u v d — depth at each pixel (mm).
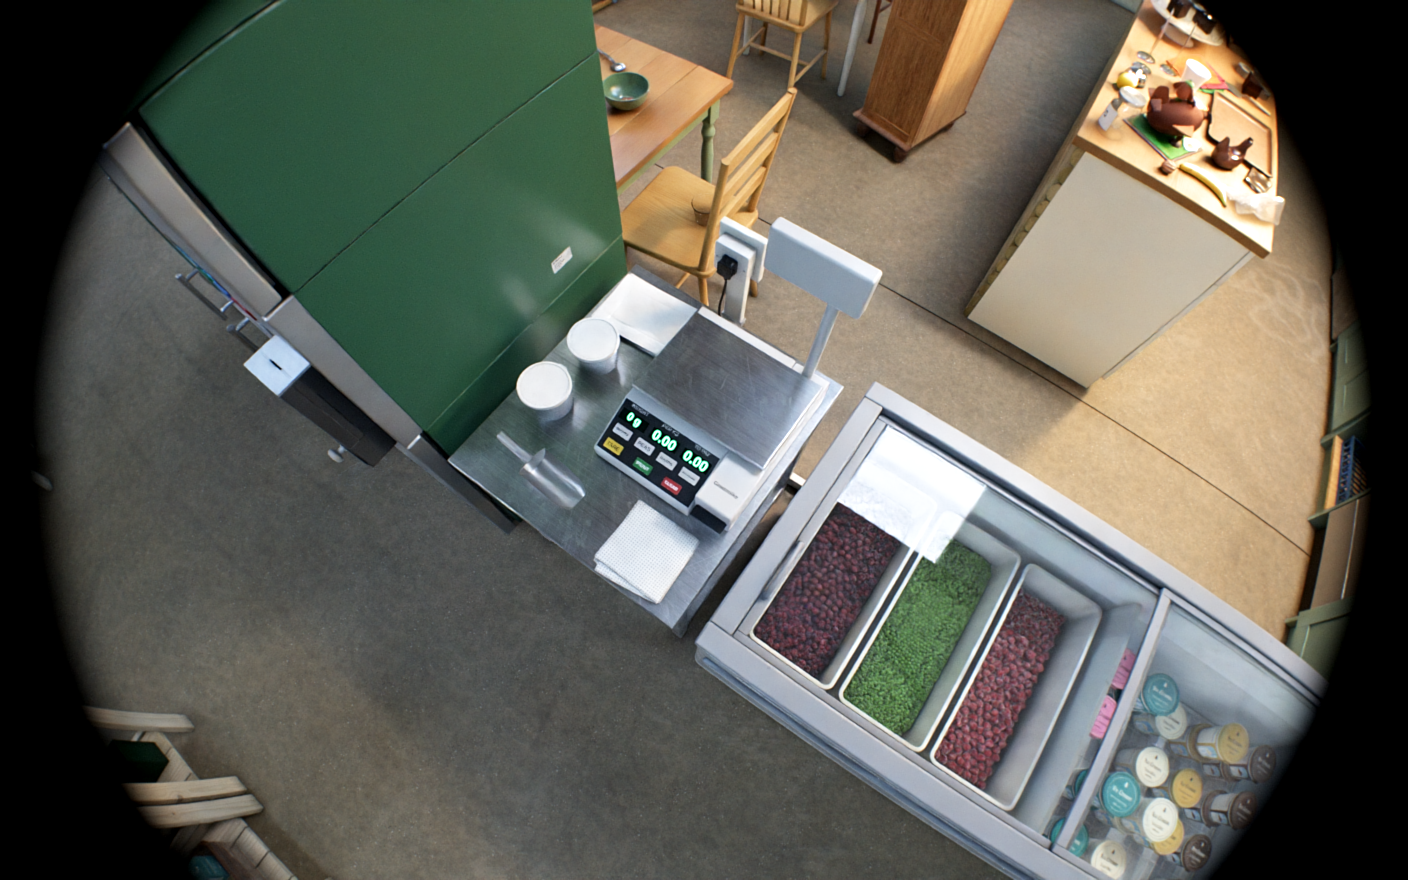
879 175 2680
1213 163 1522
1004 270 2077
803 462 2106
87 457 2048
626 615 1886
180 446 2078
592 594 1910
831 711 992
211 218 611
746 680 1013
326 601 1875
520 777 1690
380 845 1594
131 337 2274
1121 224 1663
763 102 2866
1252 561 1982
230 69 521
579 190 1170
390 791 1657
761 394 1169
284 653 1802
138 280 2399
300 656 1801
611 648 1845
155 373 2204
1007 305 2193
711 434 1133
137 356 2236
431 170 838
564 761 1712
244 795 1588
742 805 1675
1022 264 2009
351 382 947
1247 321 2428
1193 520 2044
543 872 1587
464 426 1308
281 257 710
